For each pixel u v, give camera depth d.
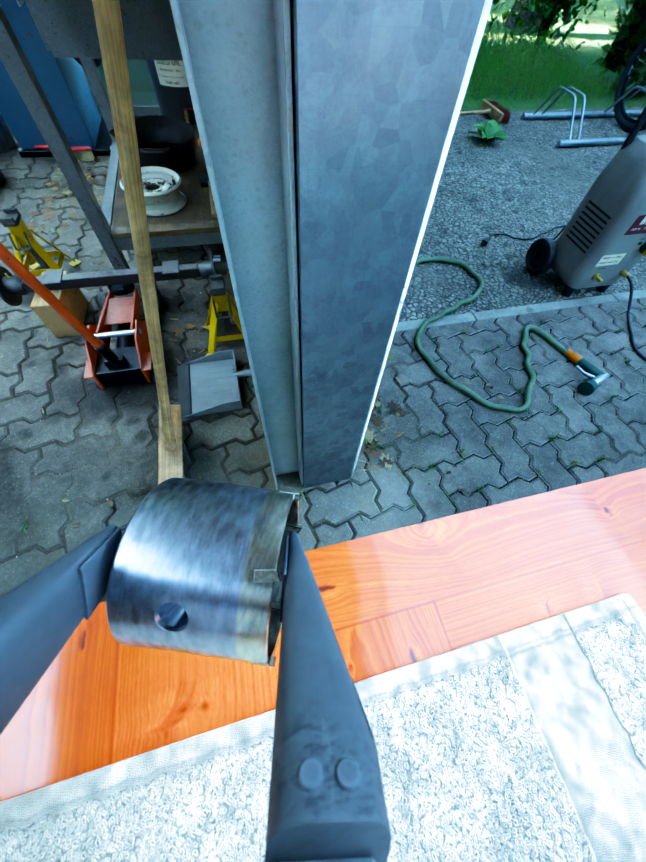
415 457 1.143
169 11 1.191
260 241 0.440
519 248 1.850
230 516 0.126
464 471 1.127
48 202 1.783
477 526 0.232
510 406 1.251
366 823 0.057
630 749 0.173
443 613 0.203
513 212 2.050
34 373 1.222
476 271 1.717
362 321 0.520
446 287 1.637
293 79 0.292
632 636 0.200
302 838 0.057
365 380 0.652
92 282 1.245
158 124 1.692
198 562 0.115
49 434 1.103
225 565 0.115
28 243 1.322
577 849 0.155
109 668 0.180
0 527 0.948
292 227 0.387
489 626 0.201
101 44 0.341
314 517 1.017
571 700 0.182
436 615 0.202
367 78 0.287
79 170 1.172
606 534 0.235
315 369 0.589
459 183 2.195
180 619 0.153
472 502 1.073
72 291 1.312
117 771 0.158
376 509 1.041
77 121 1.940
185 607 0.113
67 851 0.145
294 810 0.057
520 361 1.404
